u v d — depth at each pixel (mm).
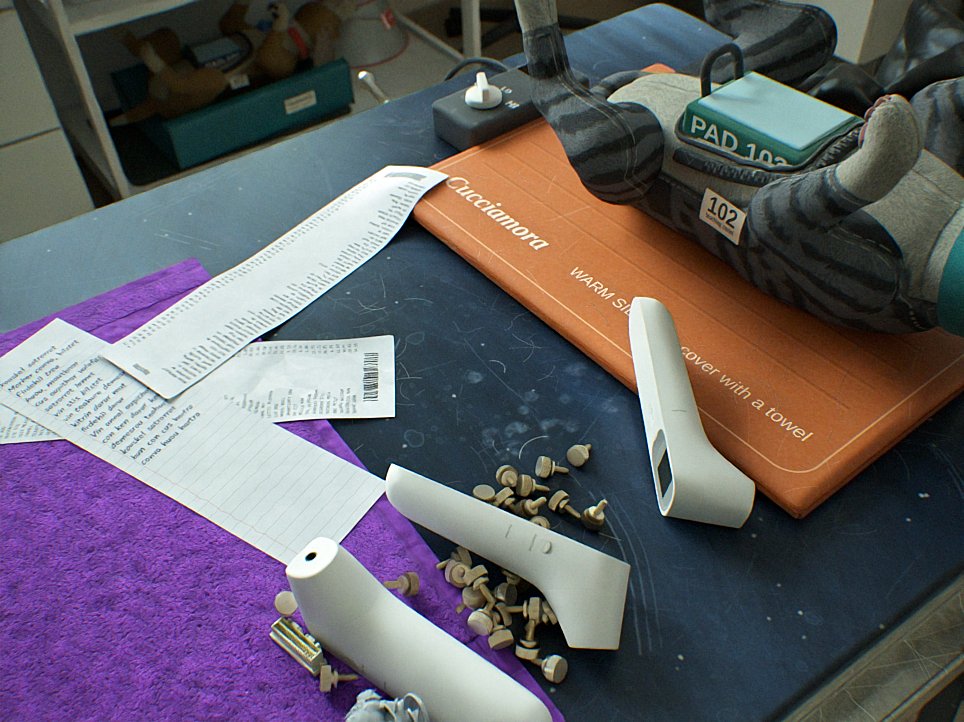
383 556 509
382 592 463
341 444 566
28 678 467
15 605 496
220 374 611
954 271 513
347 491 540
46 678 467
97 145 2037
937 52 768
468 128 765
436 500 484
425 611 484
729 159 593
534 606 465
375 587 462
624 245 672
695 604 486
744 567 501
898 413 552
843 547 507
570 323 617
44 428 583
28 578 508
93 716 452
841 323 581
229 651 473
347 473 549
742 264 605
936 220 526
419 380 607
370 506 532
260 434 573
